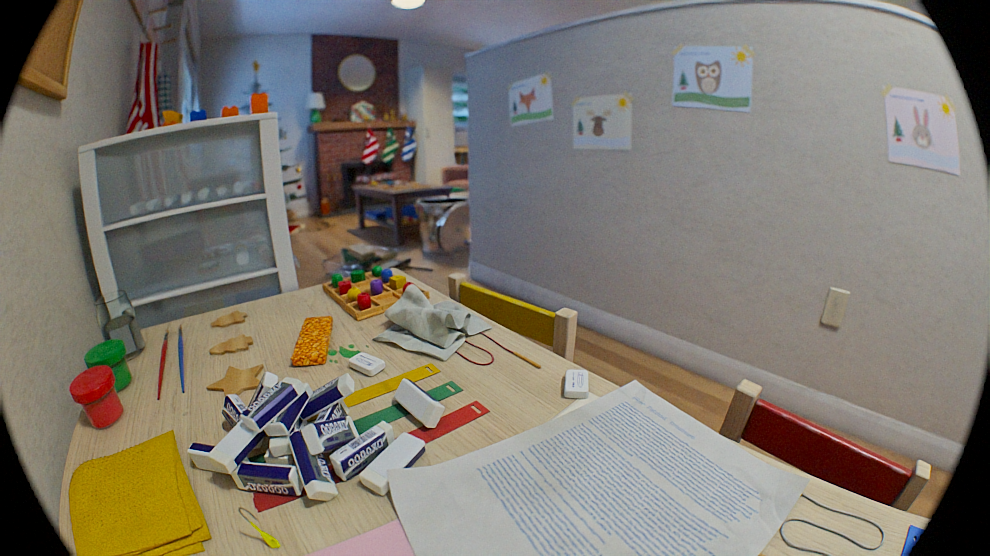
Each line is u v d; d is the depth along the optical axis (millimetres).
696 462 257
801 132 793
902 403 603
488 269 2137
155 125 763
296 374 394
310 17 3489
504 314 660
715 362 1164
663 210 1234
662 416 319
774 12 726
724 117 975
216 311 554
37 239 244
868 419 703
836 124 698
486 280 2170
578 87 1386
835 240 778
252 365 404
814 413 869
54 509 114
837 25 583
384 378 396
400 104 5207
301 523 208
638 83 1179
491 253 2089
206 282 563
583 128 1420
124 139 396
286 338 476
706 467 250
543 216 1713
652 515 215
